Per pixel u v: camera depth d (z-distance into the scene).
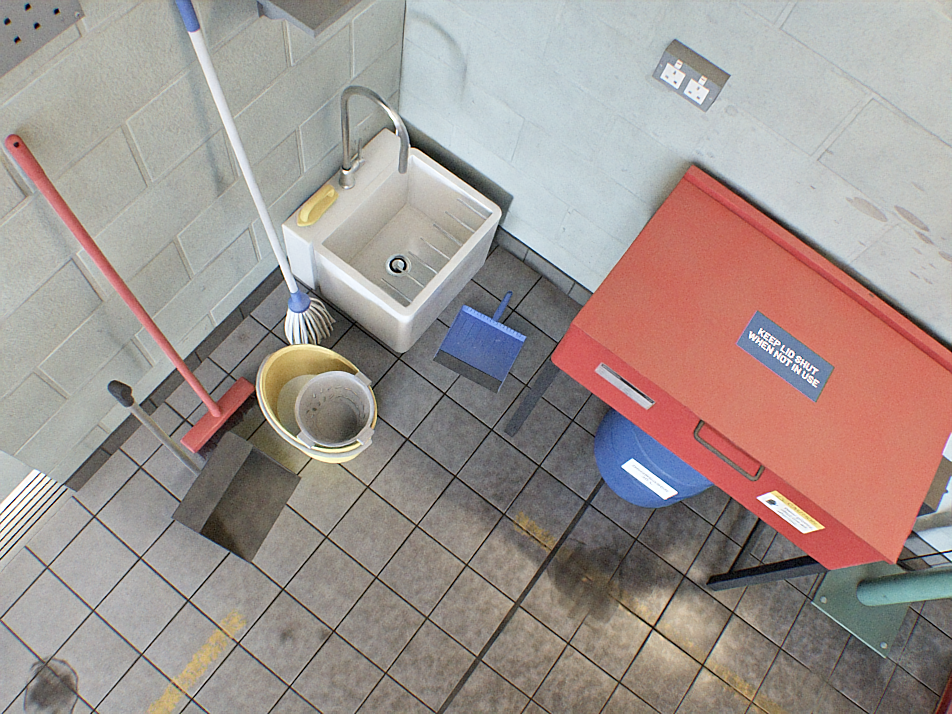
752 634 2.292
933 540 2.339
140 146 1.481
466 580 2.246
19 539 2.111
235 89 1.632
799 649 2.292
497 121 2.171
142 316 1.685
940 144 1.354
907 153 1.414
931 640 2.354
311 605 2.161
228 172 1.828
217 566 2.166
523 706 2.131
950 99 1.273
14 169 1.232
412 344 2.486
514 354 2.539
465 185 2.391
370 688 2.096
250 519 2.226
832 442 1.575
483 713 2.110
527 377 2.518
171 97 1.466
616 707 2.161
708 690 2.211
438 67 2.148
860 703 2.249
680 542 2.374
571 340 1.674
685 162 1.828
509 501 2.354
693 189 1.776
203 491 2.134
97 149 1.379
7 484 2.164
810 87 1.448
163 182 1.627
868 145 1.460
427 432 2.403
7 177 1.227
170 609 2.102
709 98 1.573
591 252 2.375
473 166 2.426
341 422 2.217
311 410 2.172
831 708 2.231
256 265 2.300
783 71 1.461
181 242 1.847
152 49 1.333
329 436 2.197
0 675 1.967
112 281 1.546
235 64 1.574
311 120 2.010
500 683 2.147
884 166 1.471
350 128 2.241
